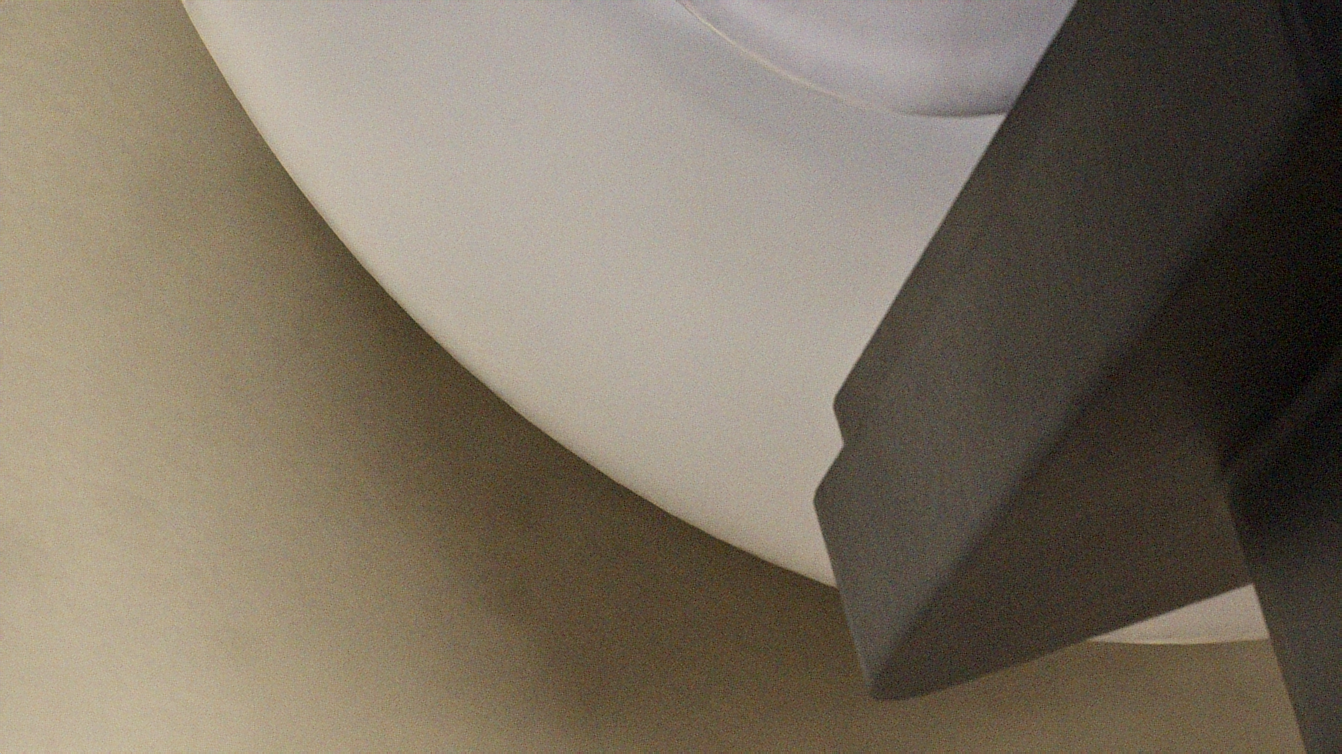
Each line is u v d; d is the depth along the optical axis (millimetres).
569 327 144
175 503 172
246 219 179
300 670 169
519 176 137
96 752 166
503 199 139
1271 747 173
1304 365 96
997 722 172
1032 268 93
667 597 172
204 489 172
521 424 176
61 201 178
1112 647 174
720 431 145
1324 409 98
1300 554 101
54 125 180
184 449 173
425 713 168
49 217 178
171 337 176
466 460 174
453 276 148
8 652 167
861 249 130
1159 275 86
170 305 176
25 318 175
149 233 178
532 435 176
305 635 169
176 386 174
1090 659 174
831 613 173
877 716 171
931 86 99
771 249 132
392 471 174
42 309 175
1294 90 78
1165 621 152
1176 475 102
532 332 147
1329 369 97
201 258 178
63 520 171
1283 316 91
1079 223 90
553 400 152
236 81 156
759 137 128
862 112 125
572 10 128
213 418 174
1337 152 81
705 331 138
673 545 174
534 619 171
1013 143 96
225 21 150
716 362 140
